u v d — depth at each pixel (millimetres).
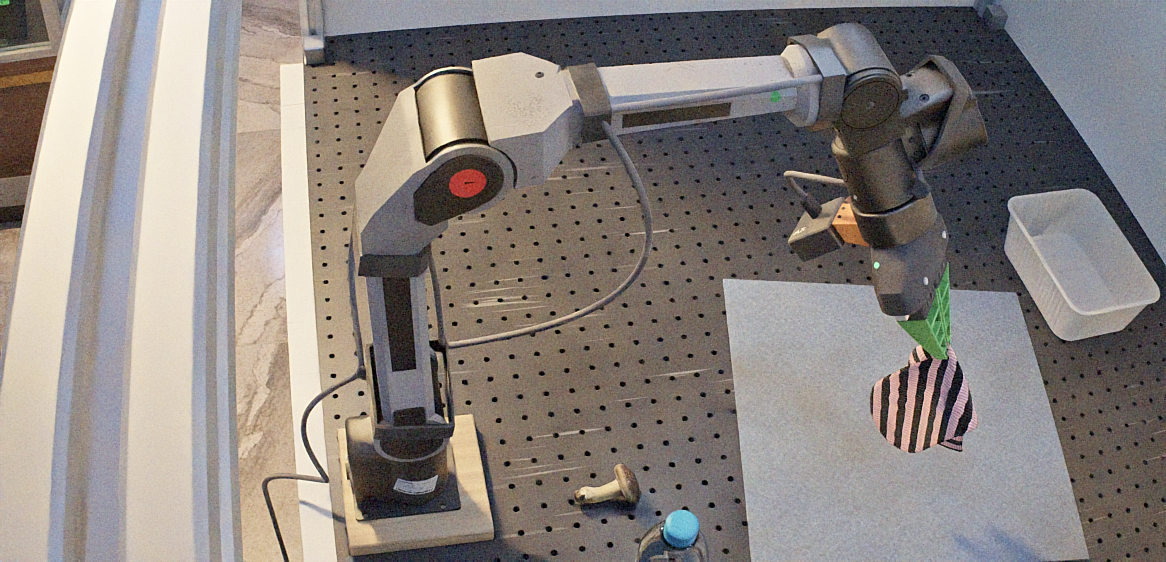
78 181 163
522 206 1297
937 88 776
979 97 1511
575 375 1144
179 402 138
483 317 1185
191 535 126
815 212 892
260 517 1811
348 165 1322
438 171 697
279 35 2670
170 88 178
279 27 2692
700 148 1387
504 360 1150
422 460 952
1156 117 1303
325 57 1456
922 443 970
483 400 1115
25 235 154
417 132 714
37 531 123
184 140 170
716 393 1141
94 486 136
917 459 1099
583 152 1365
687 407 1127
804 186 1358
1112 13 1362
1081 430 1138
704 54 1516
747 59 752
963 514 1058
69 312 146
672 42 1529
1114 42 1369
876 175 806
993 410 1146
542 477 1061
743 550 1023
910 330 880
